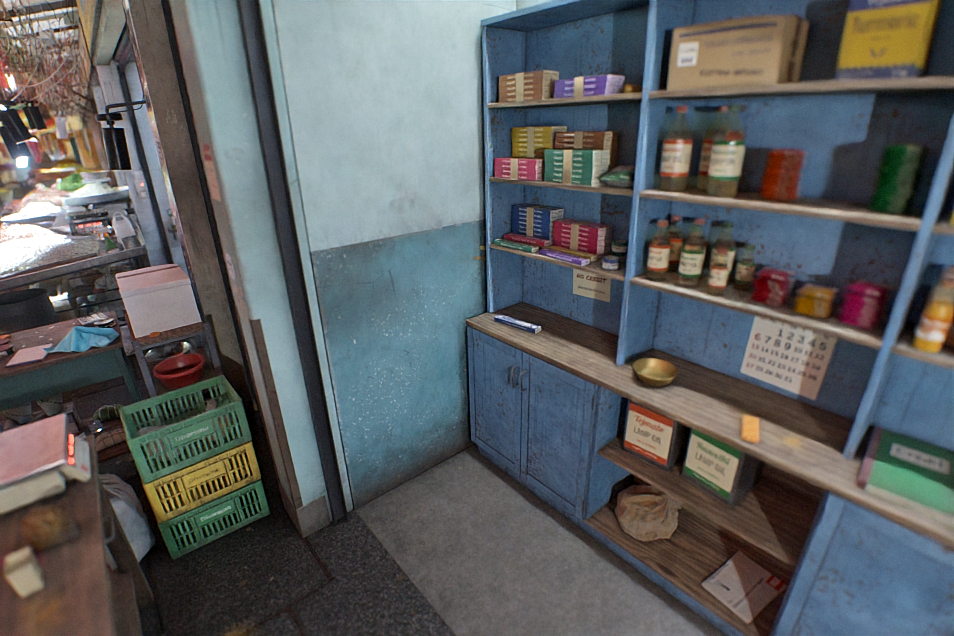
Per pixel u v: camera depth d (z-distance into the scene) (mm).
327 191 1644
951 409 1181
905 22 946
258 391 1865
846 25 1034
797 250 1377
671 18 1347
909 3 932
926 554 1004
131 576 1598
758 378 1570
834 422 1368
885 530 1060
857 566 1133
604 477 1923
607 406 1758
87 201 5359
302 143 1541
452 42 1796
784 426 1361
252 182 1474
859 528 1109
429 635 1589
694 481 1615
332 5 1475
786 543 1369
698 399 1513
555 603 1691
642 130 1419
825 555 1190
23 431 1312
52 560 1038
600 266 1748
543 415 1947
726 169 1291
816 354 1409
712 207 1540
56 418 1375
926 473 1118
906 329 1159
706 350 1693
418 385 2188
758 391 1545
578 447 1832
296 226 1607
